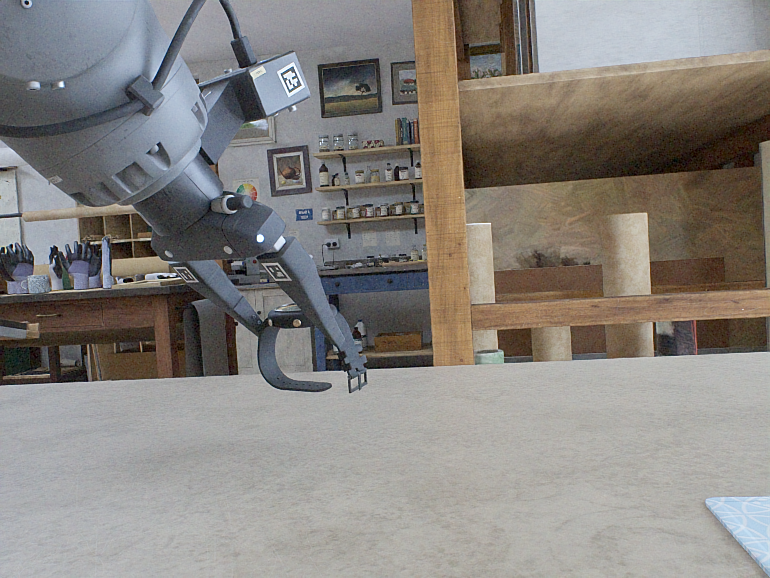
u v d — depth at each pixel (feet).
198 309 10.587
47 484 1.519
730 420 1.686
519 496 1.257
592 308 3.946
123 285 10.419
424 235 19.543
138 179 1.261
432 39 3.996
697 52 4.440
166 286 10.021
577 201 5.508
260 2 16.001
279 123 19.976
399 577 0.968
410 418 1.923
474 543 1.065
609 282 4.524
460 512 1.197
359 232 19.807
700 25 4.458
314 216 19.973
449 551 1.042
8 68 0.994
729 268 5.332
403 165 19.522
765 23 4.441
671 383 2.169
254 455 1.646
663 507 1.161
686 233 5.382
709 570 0.930
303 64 19.786
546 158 7.464
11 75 1.003
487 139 5.967
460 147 4.006
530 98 4.465
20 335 6.119
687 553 0.985
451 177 4.022
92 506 1.353
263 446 1.723
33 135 1.119
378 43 19.446
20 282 10.753
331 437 1.769
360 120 19.630
